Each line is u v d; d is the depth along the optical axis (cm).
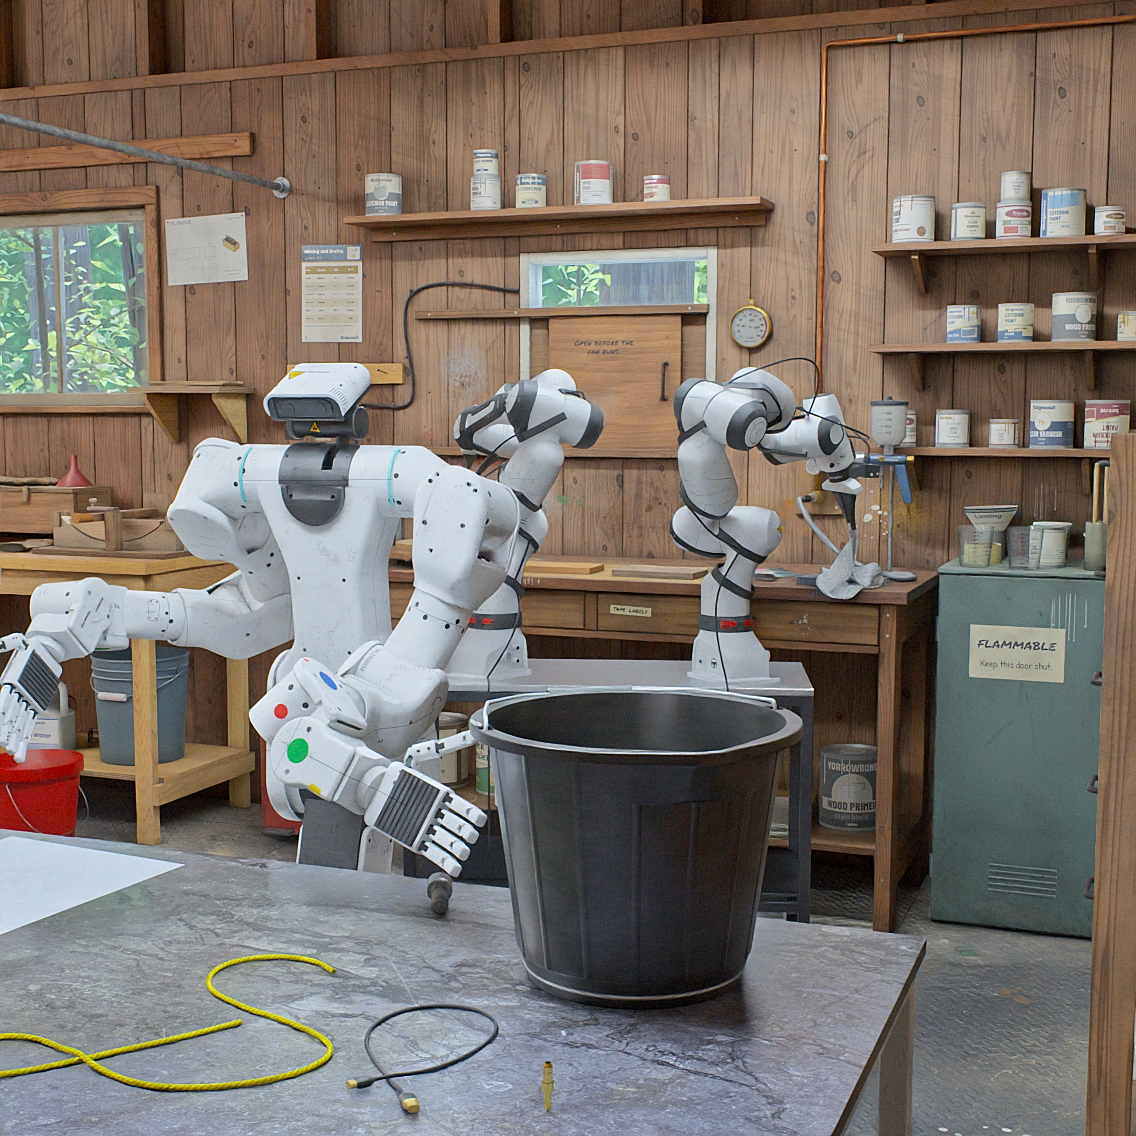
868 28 420.8
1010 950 375.6
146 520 471.0
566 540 466.8
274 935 173.4
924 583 392.6
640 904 148.5
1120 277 403.8
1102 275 405.3
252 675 511.6
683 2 447.9
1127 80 398.7
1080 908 381.5
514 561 359.5
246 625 251.8
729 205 425.7
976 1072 305.9
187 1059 140.1
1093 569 380.3
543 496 347.8
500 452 379.8
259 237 495.1
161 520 471.1
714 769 145.4
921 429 425.8
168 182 505.4
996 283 415.1
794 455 365.7
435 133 469.7
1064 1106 291.0
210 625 250.4
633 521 458.5
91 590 232.4
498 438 377.2
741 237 438.8
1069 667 377.1
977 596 383.4
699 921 150.3
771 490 442.6
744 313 439.2
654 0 450.9
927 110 417.3
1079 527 413.3
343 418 219.2
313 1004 153.2
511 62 458.8
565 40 452.1
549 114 456.0
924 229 408.3
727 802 148.7
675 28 440.0
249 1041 144.1
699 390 334.7
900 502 429.7
